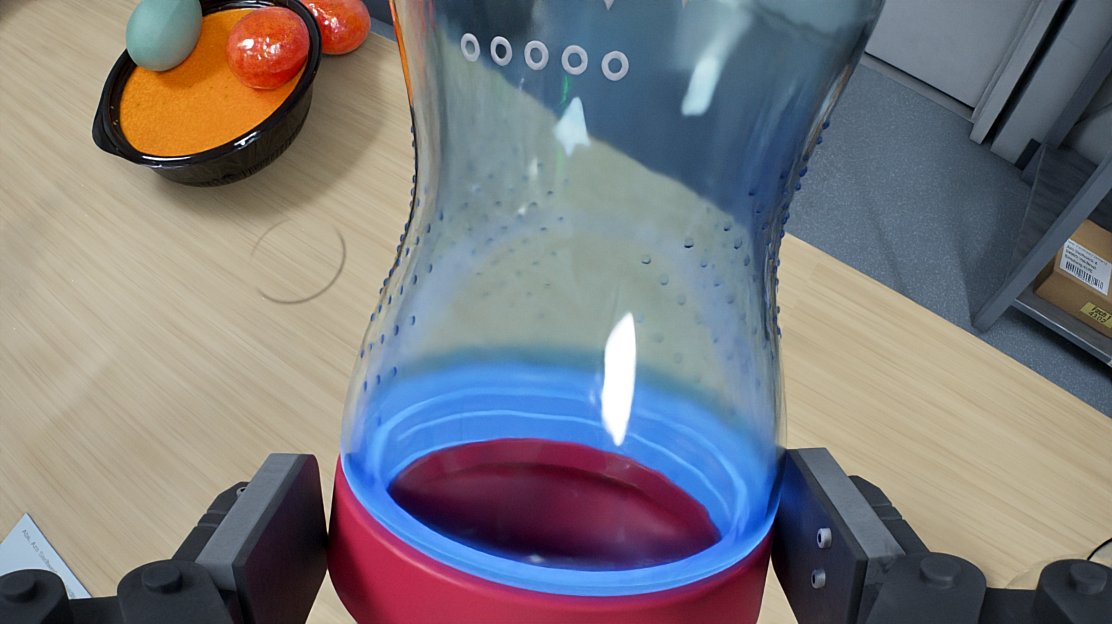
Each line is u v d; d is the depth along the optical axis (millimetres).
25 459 480
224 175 559
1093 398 1423
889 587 85
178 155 520
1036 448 484
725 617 112
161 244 559
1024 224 1447
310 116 612
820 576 105
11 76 652
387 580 108
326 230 563
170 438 491
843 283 542
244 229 564
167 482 477
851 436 492
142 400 503
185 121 552
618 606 102
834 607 100
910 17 1671
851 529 101
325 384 510
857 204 1631
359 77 630
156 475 479
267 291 541
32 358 516
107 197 580
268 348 521
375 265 550
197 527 108
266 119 531
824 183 1655
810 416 499
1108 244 1322
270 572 102
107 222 569
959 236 1597
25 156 604
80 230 567
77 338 524
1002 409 498
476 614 102
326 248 556
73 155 602
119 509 468
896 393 505
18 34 681
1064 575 83
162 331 527
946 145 1709
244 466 484
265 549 101
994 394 503
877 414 498
